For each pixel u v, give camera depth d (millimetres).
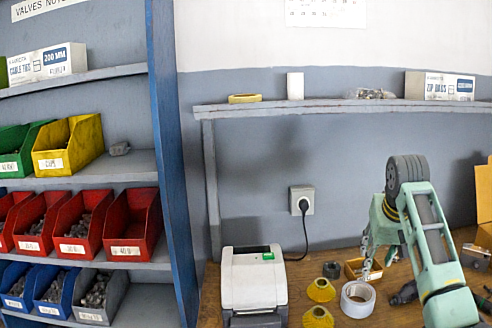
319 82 966
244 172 1035
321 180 1053
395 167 469
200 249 1106
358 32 926
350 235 1116
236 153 1017
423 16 911
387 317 748
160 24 722
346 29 923
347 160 1038
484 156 1059
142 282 1116
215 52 930
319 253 1090
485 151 1053
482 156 1058
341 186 1062
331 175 1049
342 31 924
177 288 834
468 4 896
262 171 1036
